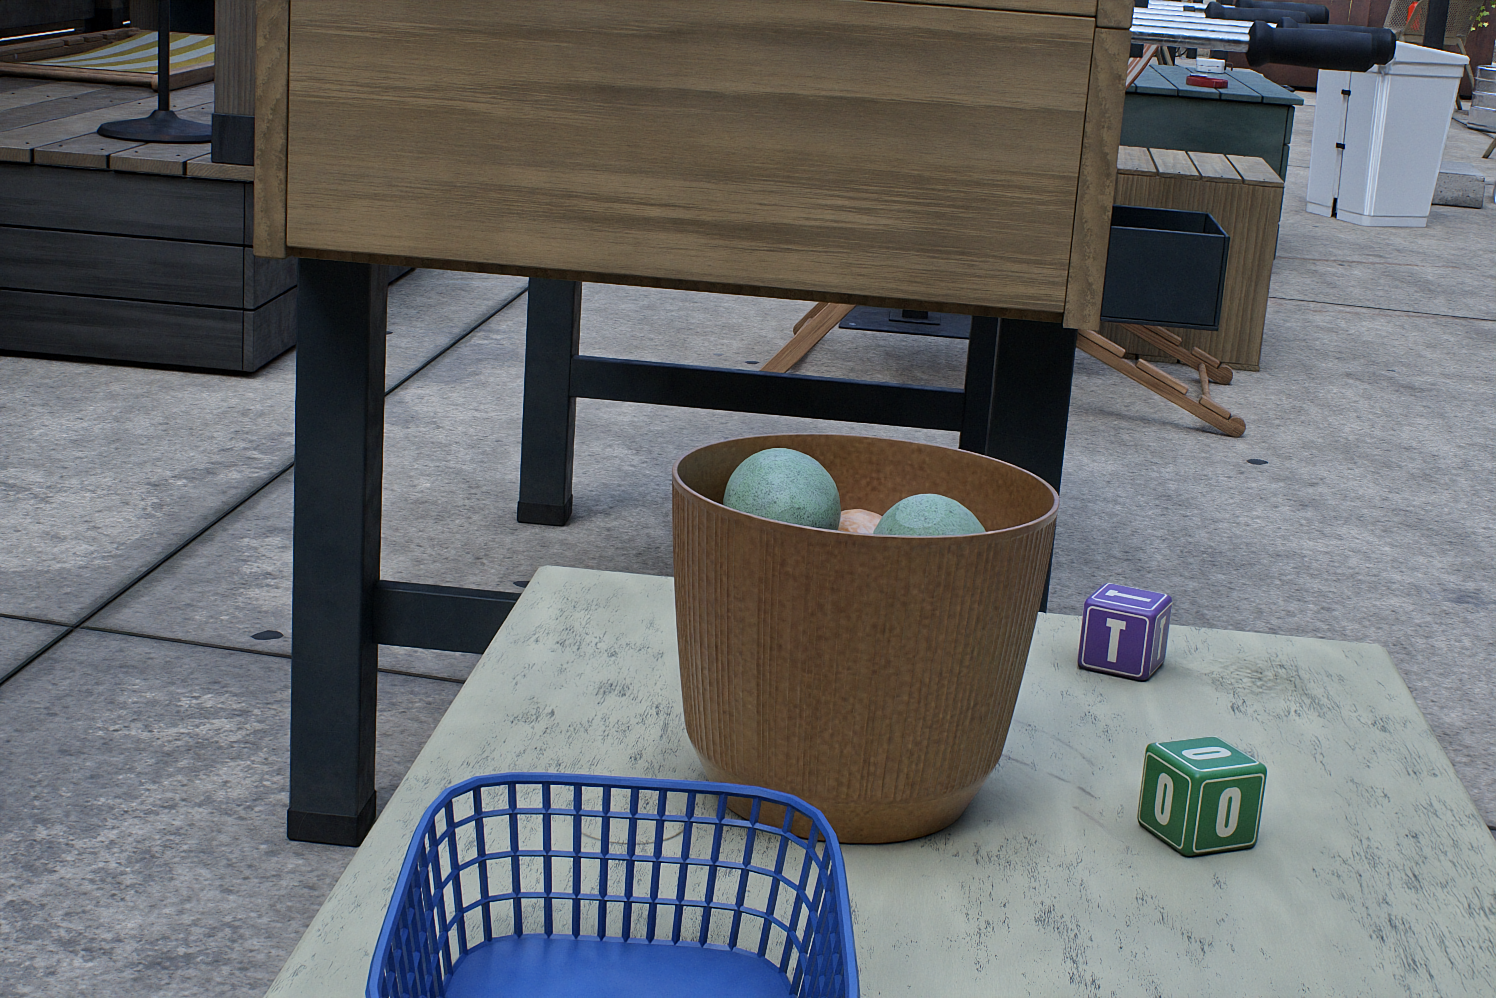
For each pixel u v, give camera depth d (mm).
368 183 1889
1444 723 2731
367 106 1872
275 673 2612
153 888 2047
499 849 1020
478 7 1842
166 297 4048
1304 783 1170
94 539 3067
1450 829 1123
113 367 4091
